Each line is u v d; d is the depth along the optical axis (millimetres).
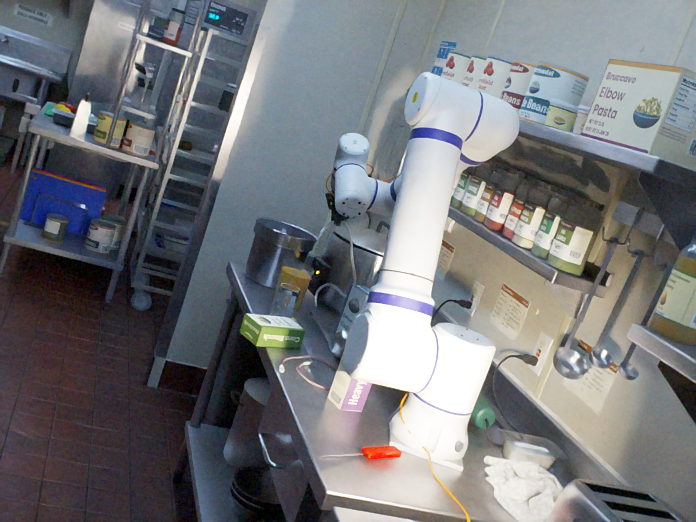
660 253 2086
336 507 1607
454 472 1967
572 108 2242
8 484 2912
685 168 1706
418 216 1959
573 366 2134
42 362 3933
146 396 3966
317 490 1701
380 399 2273
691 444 1829
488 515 1805
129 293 5332
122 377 4078
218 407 3414
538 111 2391
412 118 2019
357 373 1905
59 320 4500
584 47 2681
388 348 1892
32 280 4950
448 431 1983
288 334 2398
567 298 2309
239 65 4835
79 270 5432
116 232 5202
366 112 3999
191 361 4107
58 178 5190
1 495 2838
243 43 4783
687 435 1846
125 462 3322
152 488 3206
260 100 3856
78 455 3252
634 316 2114
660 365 1601
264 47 3797
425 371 1927
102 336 4491
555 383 2350
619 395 2088
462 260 3083
